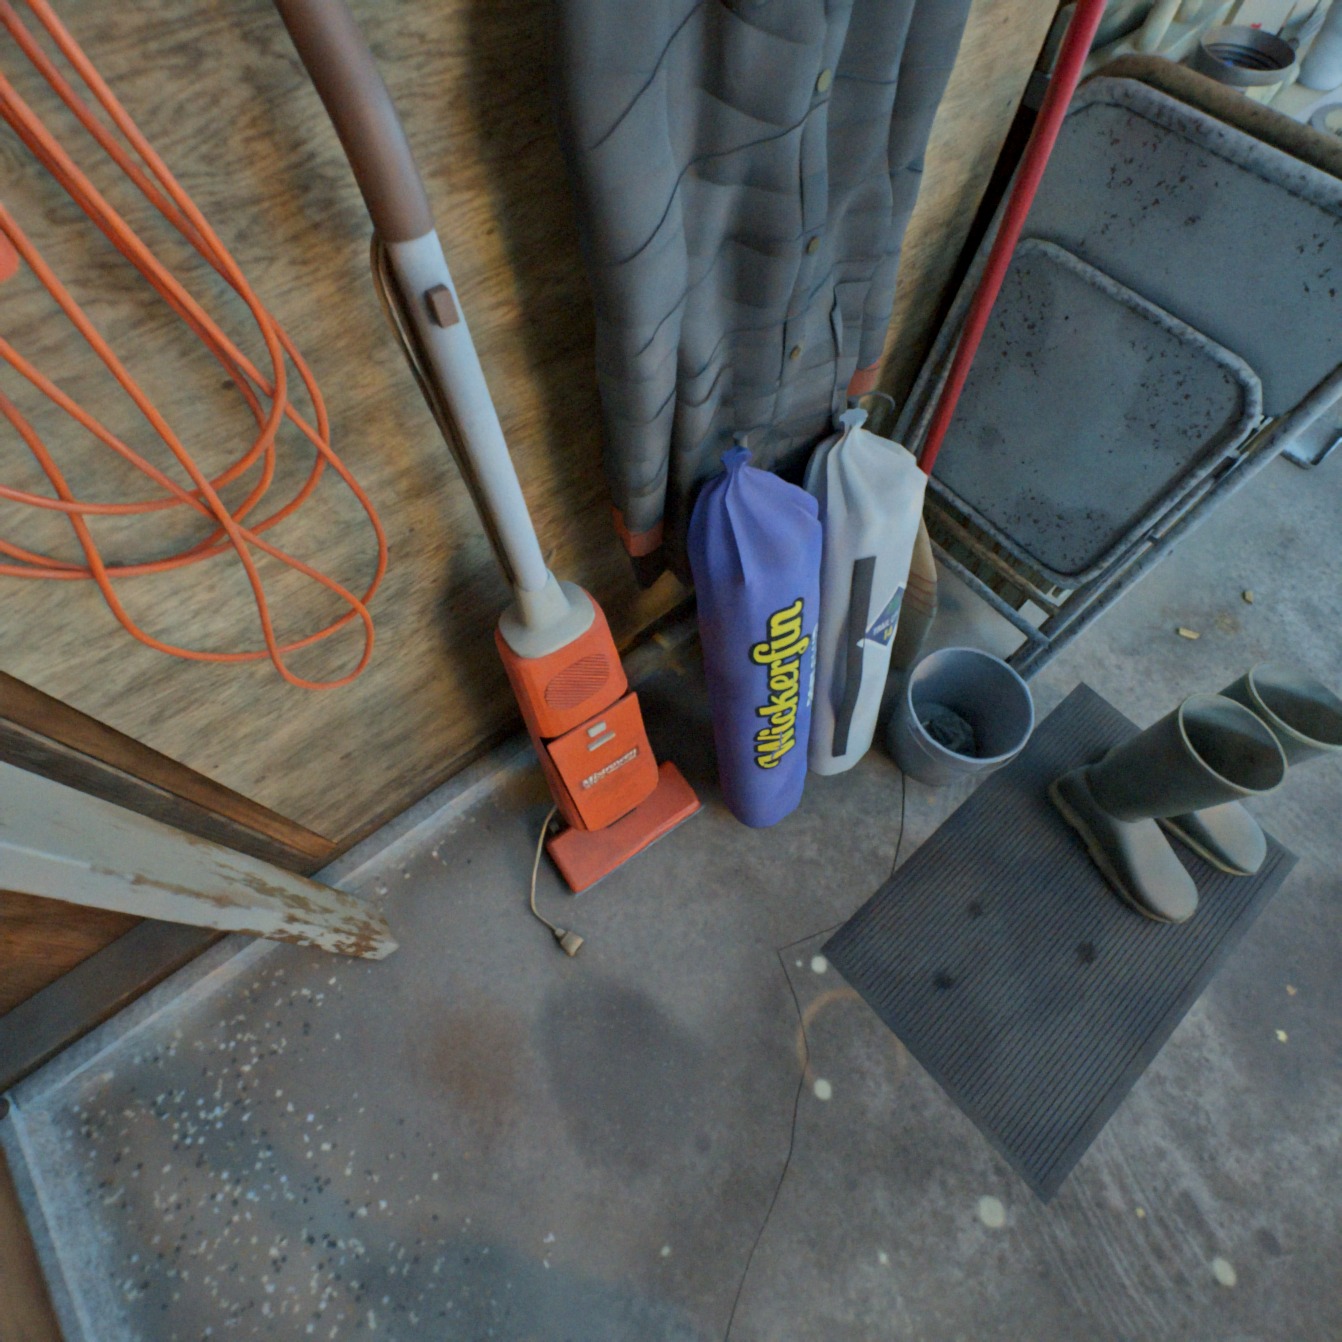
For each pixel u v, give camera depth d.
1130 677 1.390
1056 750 1.317
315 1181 1.019
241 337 0.477
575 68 0.393
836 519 0.770
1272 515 1.572
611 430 0.638
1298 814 1.271
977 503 1.129
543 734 0.844
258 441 0.486
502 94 0.474
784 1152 1.040
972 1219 1.007
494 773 1.233
